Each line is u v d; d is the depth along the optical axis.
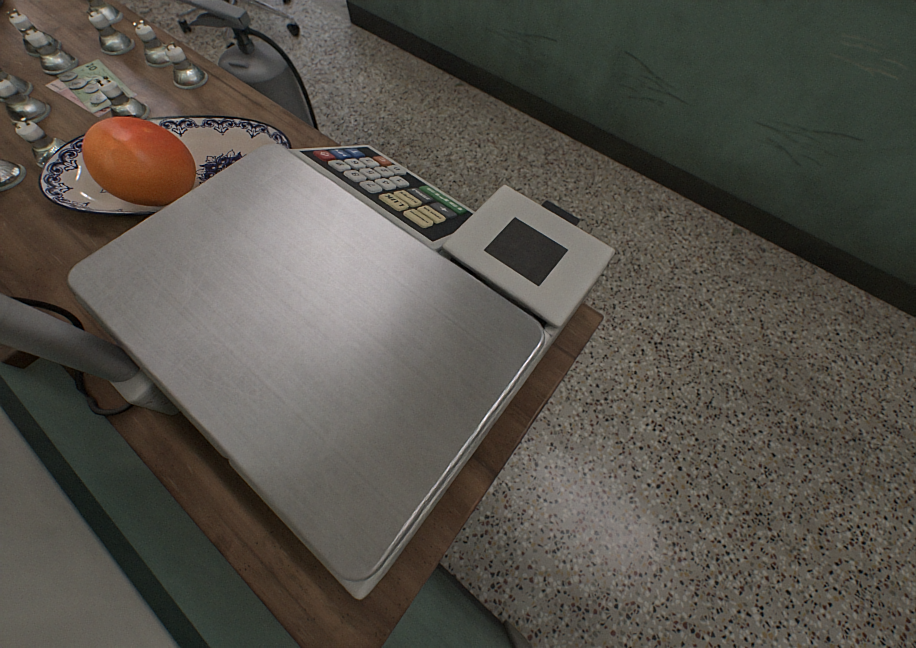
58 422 0.299
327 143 0.541
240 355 0.268
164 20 2.240
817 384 1.352
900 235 1.339
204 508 0.327
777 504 1.166
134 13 0.673
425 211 0.384
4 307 0.217
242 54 1.087
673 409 1.290
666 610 1.034
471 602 0.926
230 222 0.322
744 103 1.353
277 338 0.275
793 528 1.138
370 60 2.139
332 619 0.296
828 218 1.442
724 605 1.044
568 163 1.820
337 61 2.122
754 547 1.111
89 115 0.548
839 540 1.128
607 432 1.246
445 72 2.115
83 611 0.188
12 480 0.222
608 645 0.994
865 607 1.055
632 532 1.116
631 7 1.363
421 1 1.891
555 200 1.707
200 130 0.520
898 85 1.093
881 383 1.364
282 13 2.130
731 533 1.125
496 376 0.269
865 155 1.247
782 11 1.134
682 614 1.031
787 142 1.355
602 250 0.339
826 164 1.329
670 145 1.621
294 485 0.232
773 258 1.605
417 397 0.260
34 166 0.499
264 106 0.572
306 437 0.245
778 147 1.382
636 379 1.334
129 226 0.461
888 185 1.264
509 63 1.827
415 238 0.322
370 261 0.309
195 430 0.356
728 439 1.251
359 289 0.297
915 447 1.263
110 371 0.289
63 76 0.580
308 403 0.255
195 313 0.282
